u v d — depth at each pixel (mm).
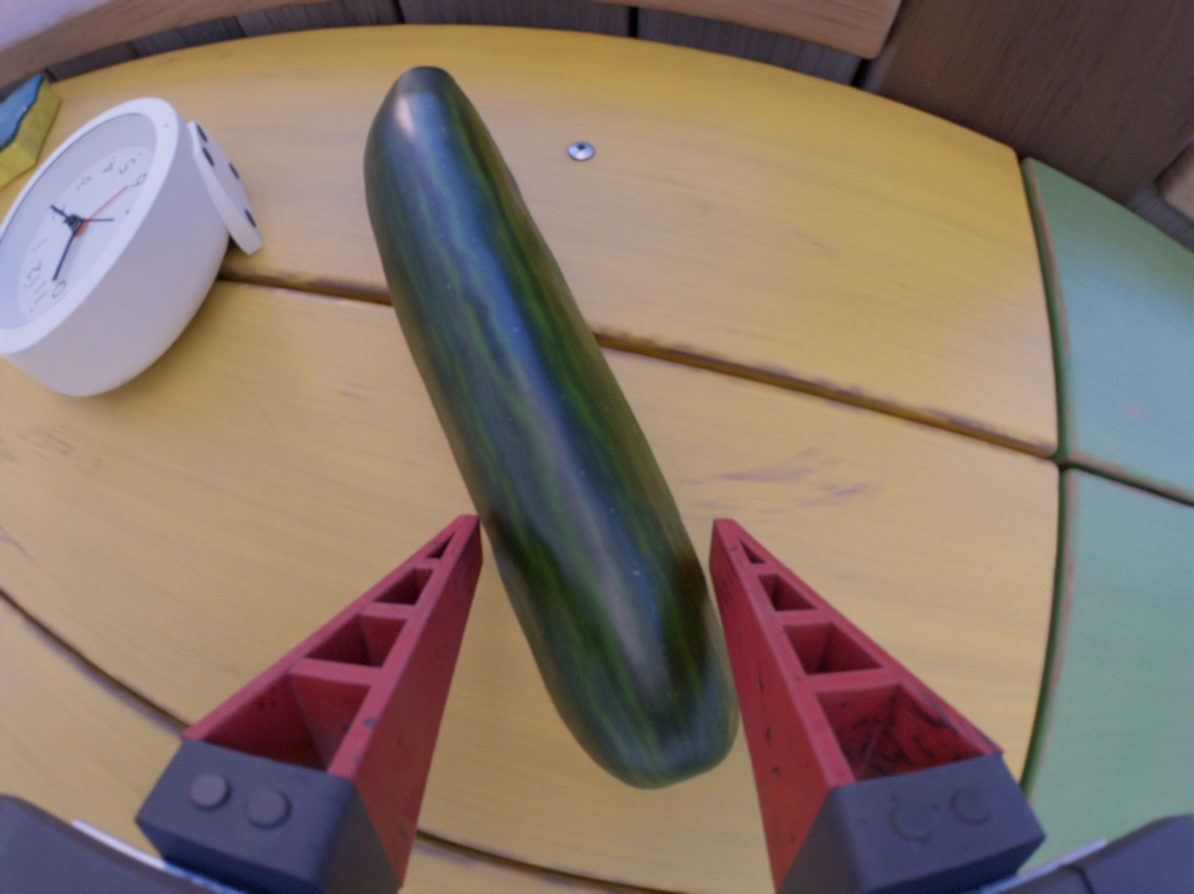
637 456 111
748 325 148
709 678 92
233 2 176
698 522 133
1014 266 154
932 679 119
